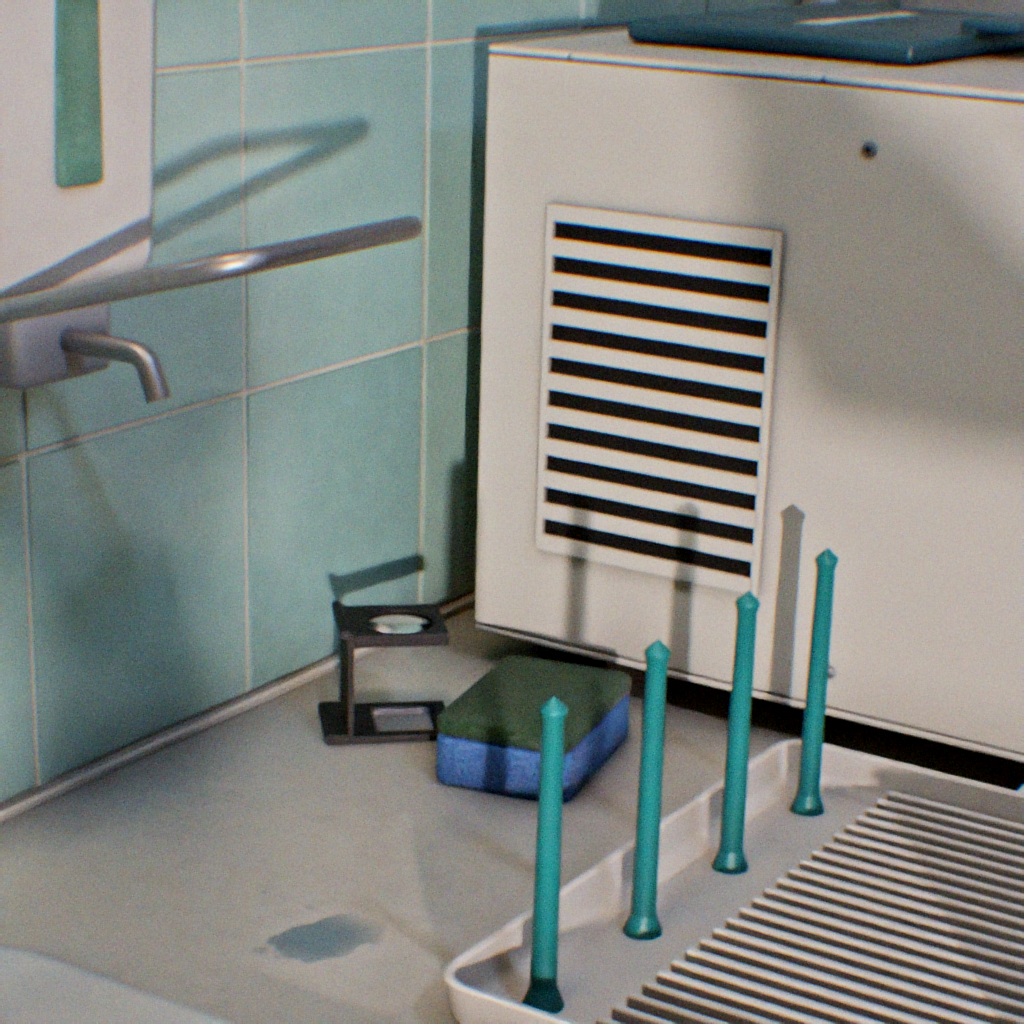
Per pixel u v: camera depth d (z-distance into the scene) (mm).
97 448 985
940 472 1005
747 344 1036
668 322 1059
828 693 1067
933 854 945
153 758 1046
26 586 965
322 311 1101
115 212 838
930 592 1024
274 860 947
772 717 1118
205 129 1001
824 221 1003
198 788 1015
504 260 1100
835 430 1028
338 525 1149
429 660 1180
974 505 1001
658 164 1040
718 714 1120
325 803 1004
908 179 976
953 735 1038
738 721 918
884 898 901
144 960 860
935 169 968
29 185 797
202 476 1050
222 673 1094
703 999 816
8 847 951
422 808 1002
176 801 1001
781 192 1010
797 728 1105
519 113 1073
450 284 1189
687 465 1071
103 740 1029
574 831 983
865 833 961
